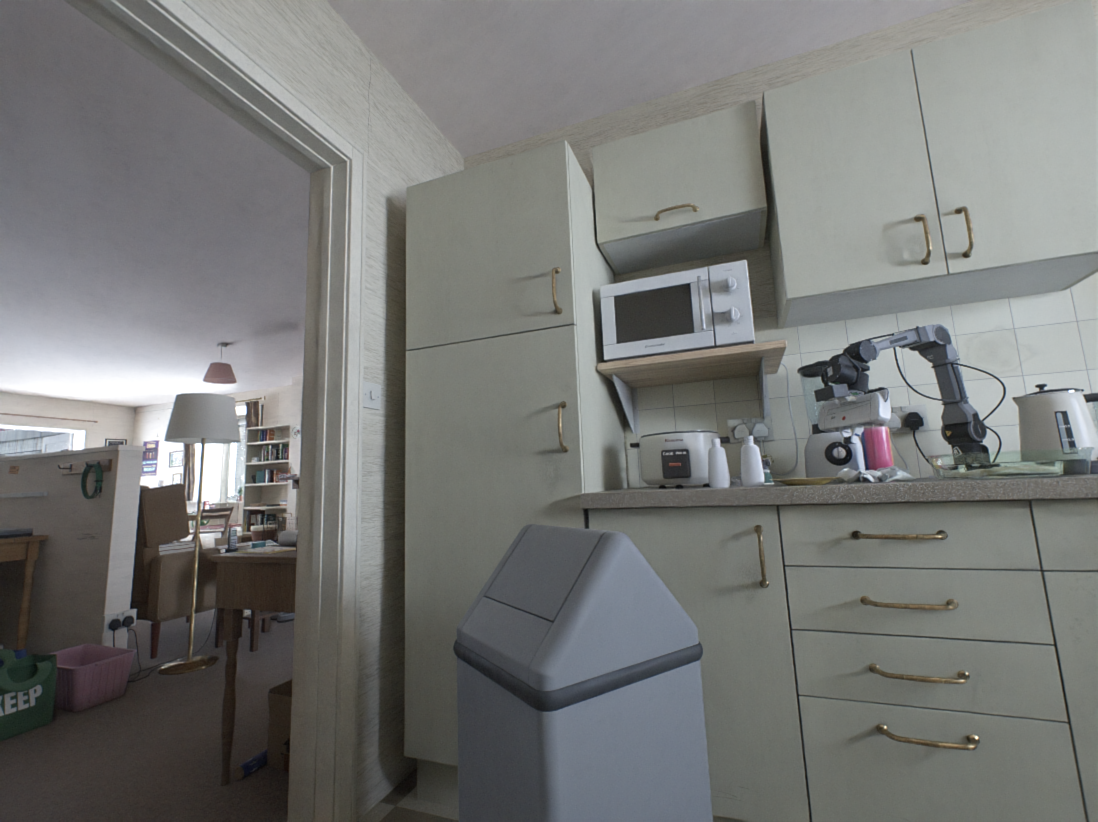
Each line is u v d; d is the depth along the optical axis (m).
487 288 1.562
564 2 1.637
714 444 1.366
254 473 7.048
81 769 1.747
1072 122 1.277
